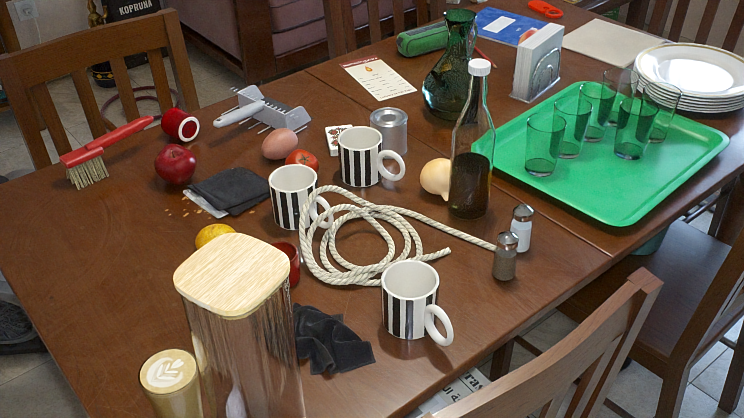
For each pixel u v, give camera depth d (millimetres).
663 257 1640
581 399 1024
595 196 1321
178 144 1495
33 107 2933
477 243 1221
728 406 1832
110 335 1083
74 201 1348
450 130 1515
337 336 1033
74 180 1367
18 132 2998
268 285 749
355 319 1098
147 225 1287
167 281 1172
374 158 1332
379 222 1280
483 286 1148
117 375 1023
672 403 1459
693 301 1530
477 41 1848
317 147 1475
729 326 1487
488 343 1054
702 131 1462
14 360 2033
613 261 1202
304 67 3402
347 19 1957
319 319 1065
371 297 1134
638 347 1476
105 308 1127
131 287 1163
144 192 1366
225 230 1217
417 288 1100
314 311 1062
